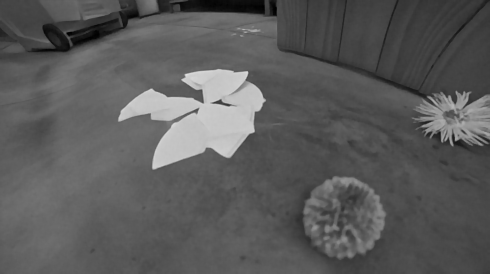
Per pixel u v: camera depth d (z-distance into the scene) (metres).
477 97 0.379
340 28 0.529
